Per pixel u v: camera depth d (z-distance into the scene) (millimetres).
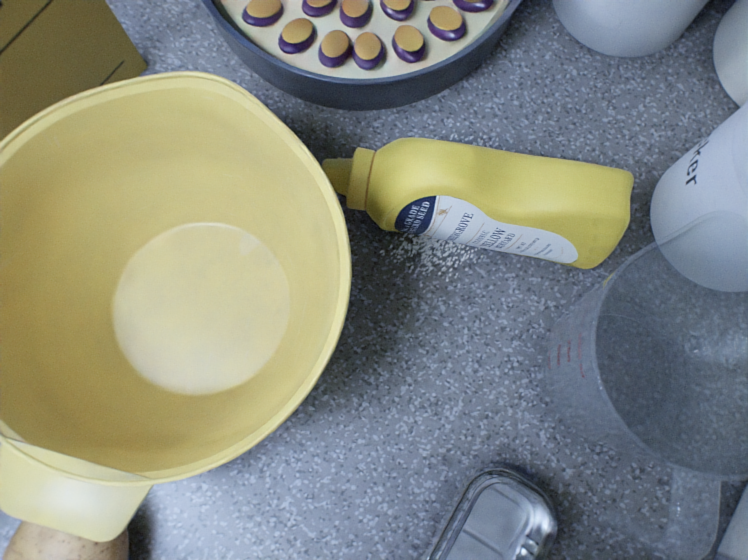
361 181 435
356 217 500
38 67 430
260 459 465
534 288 489
